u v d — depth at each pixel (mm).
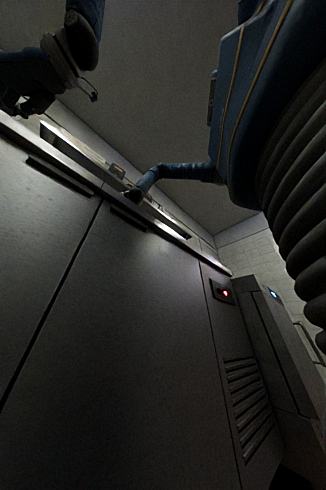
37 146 301
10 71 315
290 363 570
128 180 1590
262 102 214
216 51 1072
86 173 370
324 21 156
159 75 1187
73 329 222
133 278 350
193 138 1557
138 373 260
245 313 765
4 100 379
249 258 2240
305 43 168
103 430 195
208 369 394
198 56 1095
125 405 225
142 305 333
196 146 1622
